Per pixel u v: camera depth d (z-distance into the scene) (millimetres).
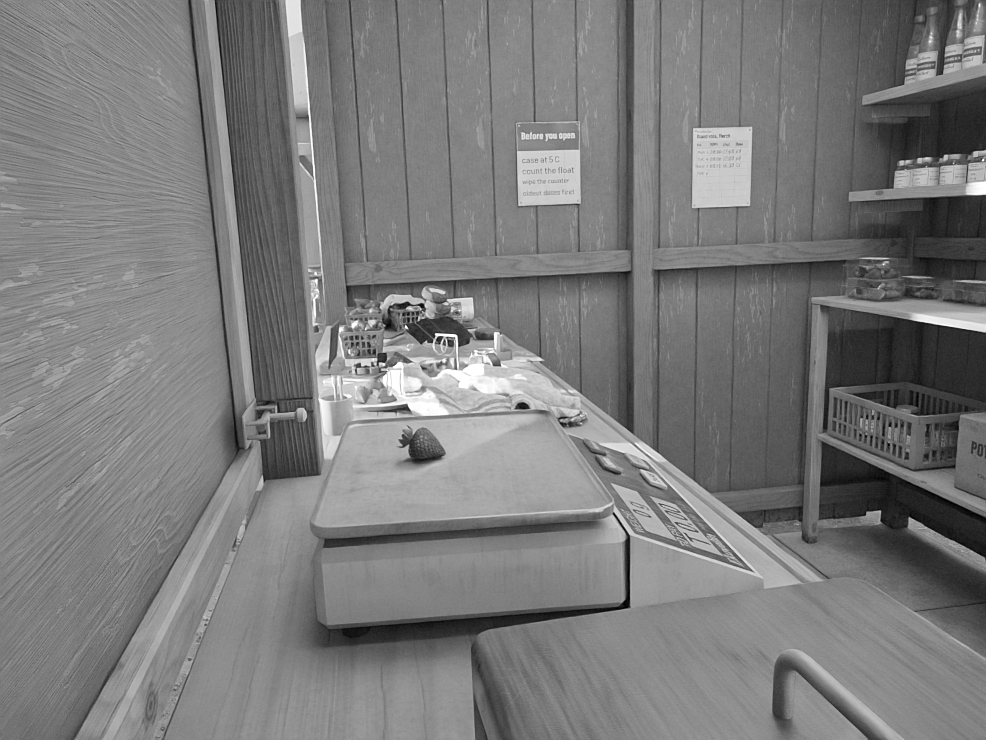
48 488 360
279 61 816
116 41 511
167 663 464
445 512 540
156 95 603
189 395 642
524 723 306
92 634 401
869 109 2533
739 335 2615
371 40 2256
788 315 2630
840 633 362
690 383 2620
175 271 624
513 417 796
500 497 565
